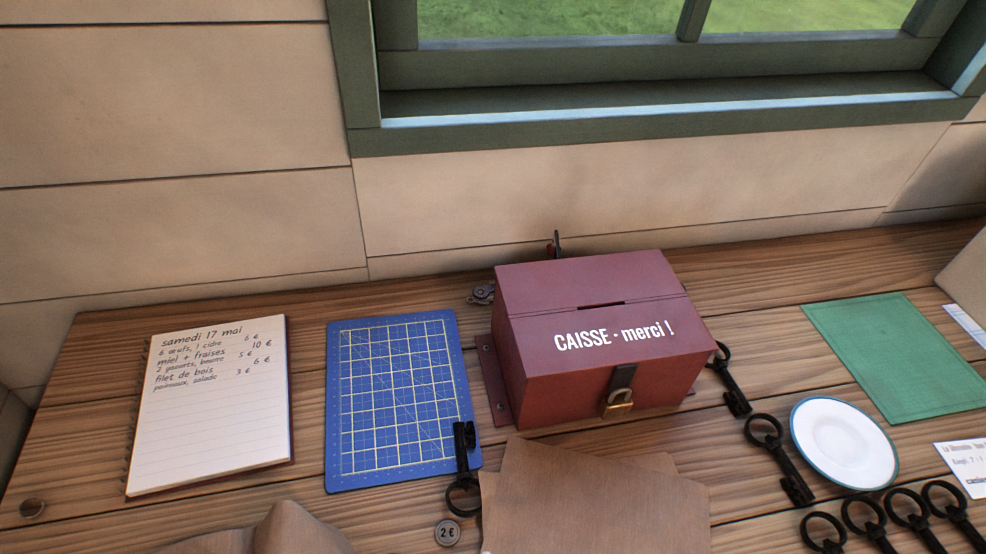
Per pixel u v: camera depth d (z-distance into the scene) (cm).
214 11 50.1
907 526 60.0
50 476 57.8
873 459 64.7
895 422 69.6
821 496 62.4
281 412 63.3
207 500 57.2
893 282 88.1
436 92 67.6
